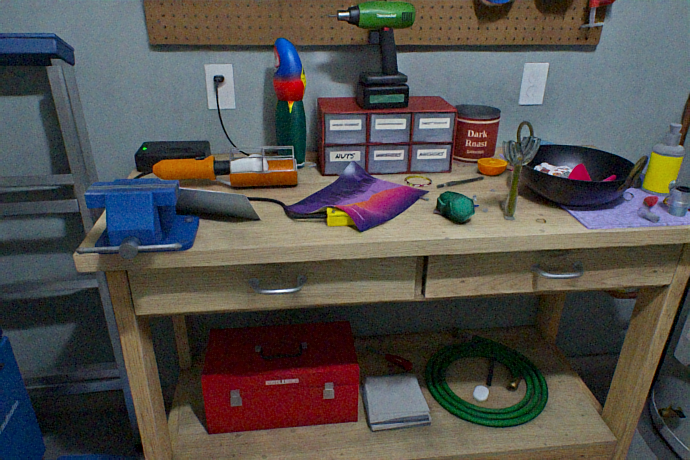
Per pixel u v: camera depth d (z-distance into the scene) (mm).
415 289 1132
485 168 1303
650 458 1651
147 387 1132
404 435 1407
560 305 1722
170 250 943
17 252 1505
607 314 1885
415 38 1360
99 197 865
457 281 1112
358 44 1349
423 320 1794
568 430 1432
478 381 1596
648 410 1827
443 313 1791
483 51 1421
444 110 1267
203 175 1190
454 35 1369
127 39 1299
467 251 1028
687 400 1584
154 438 1197
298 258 988
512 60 1441
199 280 1033
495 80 1460
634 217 1102
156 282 1024
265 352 1417
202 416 1455
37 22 1259
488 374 1570
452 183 1254
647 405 1848
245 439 1386
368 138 1275
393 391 1499
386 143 1284
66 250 1521
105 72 1326
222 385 1332
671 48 1483
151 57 1324
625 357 1361
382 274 1081
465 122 1348
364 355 1695
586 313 1871
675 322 1943
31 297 1572
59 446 1654
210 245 970
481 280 1118
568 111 1527
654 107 1555
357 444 1377
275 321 1720
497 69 1447
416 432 1416
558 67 1466
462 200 1053
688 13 1446
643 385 1321
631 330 1333
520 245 1038
